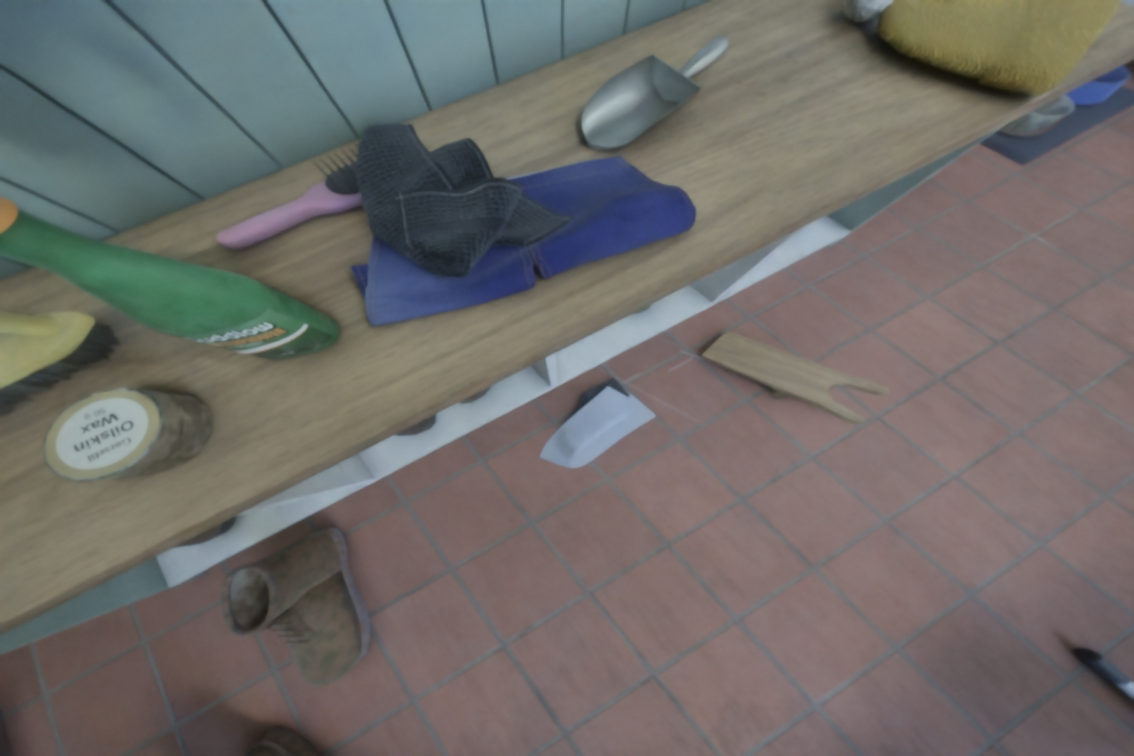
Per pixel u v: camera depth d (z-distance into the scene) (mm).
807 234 755
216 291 190
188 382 279
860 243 819
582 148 347
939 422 673
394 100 354
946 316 747
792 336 747
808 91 360
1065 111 854
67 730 571
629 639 578
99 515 246
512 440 699
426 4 299
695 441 682
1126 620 557
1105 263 772
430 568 627
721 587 597
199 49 259
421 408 263
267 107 309
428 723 552
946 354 718
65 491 253
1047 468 637
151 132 287
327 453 254
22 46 221
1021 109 343
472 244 268
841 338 740
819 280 790
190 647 602
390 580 624
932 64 346
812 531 620
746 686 550
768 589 593
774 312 768
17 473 260
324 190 319
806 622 575
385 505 667
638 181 316
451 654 582
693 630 578
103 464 223
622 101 346
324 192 318
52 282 319
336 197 316
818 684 547
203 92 287
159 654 601
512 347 276
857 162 324
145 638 610
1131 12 378
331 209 319
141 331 297
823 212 323
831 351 732
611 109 344
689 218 281
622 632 582
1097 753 506
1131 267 766
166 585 575
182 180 327
